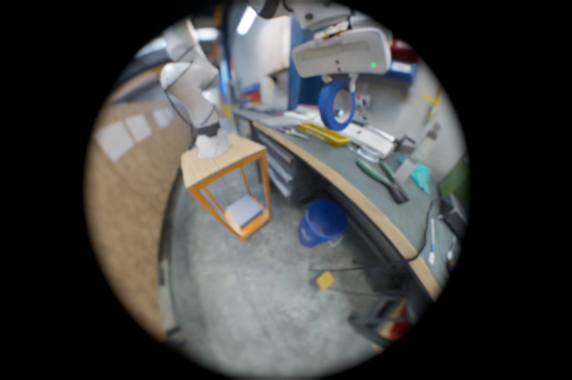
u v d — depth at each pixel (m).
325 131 0.429
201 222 1.035
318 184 0.716
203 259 0.767
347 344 0.252
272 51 0.876
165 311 0.338
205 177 0.324
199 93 0.233
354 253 0.798
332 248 0.859
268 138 0.603
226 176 1.597
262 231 0.999
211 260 0.772
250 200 0.962
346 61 0.094
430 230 0.102
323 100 0.163
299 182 0.566
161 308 0.341
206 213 1.121
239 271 0.733
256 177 1.569
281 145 0.523
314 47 0.099
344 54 0.084
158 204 0.818
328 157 0.284
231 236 0.951
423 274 0.065
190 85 0.192
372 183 0.209
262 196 1.312
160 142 1.039
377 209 0.162
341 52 0.085
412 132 0.309
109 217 0.229
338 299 0.545
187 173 0.339
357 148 0.347
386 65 0.057
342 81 0.139
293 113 0.647
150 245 0.527
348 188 0.217
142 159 0.670
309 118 0.552
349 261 0.754
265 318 0.482
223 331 0.369
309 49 0.106
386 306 0.379
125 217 0.369
